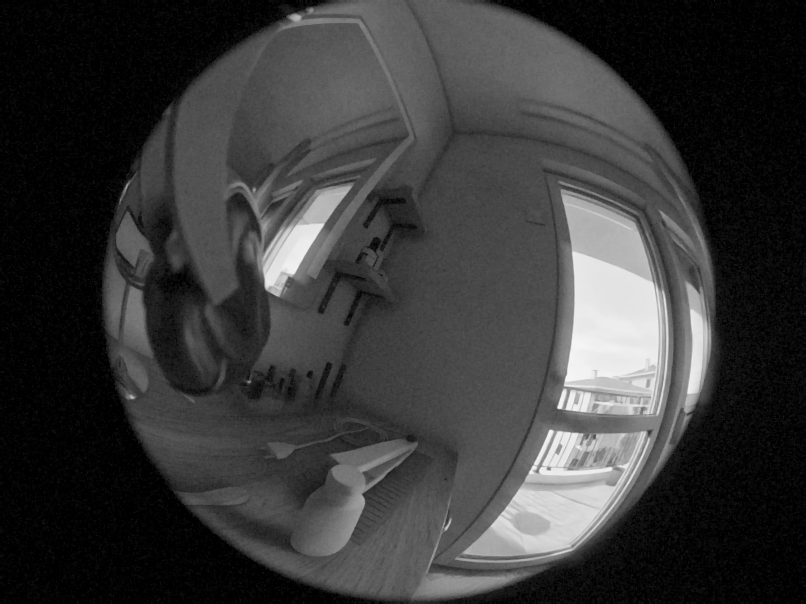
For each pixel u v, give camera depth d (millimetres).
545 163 744
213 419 121
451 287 590
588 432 305
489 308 525
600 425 292
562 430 355
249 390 217
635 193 421
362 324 635
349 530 53
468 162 851
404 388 506
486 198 701
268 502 65
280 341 368
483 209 680
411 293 625
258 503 54
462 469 356
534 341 444
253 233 73
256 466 106
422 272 645
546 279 497
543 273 507
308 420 294
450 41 310
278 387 271
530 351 438
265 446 147
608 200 580
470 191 744
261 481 89
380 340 591
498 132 922
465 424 415
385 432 387
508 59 316
